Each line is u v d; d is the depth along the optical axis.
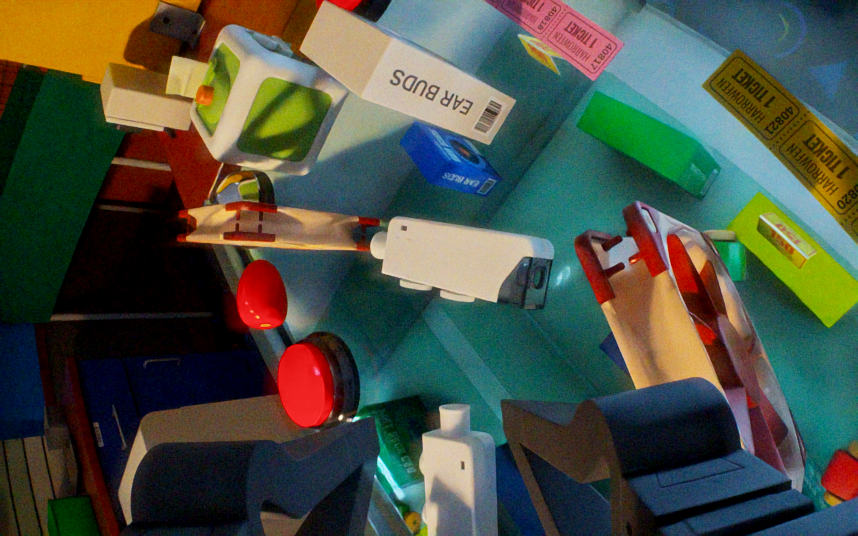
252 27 0.551
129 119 0.588
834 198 0.203
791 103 0.214
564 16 0.293
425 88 0.264
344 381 0.399
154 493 0.063
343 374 0.400
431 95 0.270
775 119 0.219
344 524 0.104
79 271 2.280
